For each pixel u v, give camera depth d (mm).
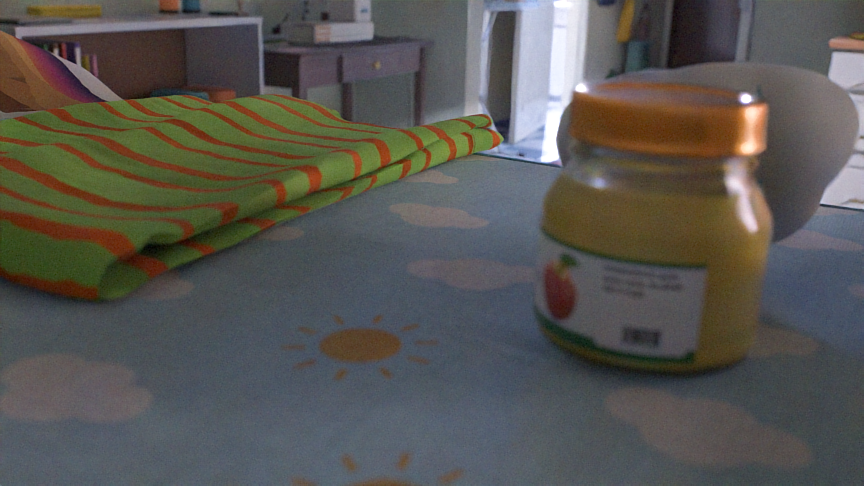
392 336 234
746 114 199
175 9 2867
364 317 246
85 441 179
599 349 211
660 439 185
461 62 3800
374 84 4052
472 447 180
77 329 235
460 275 282
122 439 180
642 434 187
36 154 356
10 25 2183
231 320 243
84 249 252
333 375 211
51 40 2390
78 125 467
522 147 5318
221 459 174
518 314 251
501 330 239
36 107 582
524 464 174
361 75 3298
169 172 367
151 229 267
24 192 319
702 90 231
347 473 170
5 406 193
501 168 446
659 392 206
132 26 2423
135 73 2897
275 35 3194
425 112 3954
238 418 190
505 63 5579
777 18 3125
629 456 178
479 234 330
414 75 3739
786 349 233
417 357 221
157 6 2965
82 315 245
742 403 202
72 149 370
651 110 196
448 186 403
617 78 303
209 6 3182
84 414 190
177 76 3067
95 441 179
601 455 178
